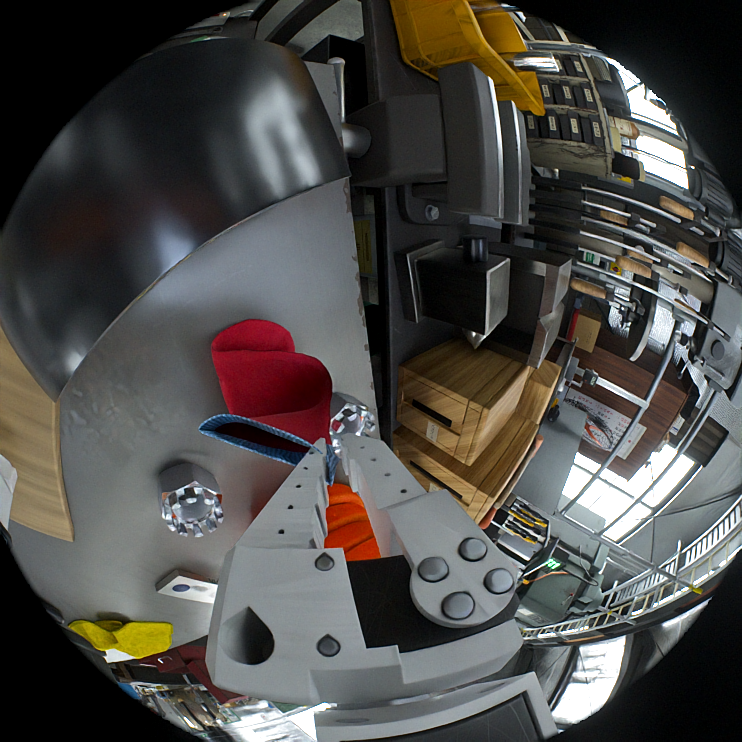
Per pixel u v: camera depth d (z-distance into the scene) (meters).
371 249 0.623
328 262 0.161
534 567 1.296
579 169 0.381
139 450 0.111
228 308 0.128
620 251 0.507
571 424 0.991
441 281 0.311
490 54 0.083
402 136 0.138
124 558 0.104
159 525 0.131
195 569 0.168
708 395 0.727
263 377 0.156
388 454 0.094
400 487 0.075
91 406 0.080
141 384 0.104
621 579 1.667
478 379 0.394
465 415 0.370
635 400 0.724
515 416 0.510
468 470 0.419
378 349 0.838
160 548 0.134
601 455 1.452
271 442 0.120
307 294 0.161
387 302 0.366
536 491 0.743
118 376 0.091
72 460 0.070
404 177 0.173
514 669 3.377
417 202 0.290
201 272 0.108
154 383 0.110
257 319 0.143
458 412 0.374
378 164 0.164
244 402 0.150
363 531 0.214
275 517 0.063
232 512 0.184
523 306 0.455
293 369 0.172
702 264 0.135
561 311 0.441
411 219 0.301
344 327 0.195
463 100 0.097
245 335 0.141
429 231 0.355
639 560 0.802
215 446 0.154
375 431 0.283
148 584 0.124
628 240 0.453
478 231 0.449
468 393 0.362
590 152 0.250
